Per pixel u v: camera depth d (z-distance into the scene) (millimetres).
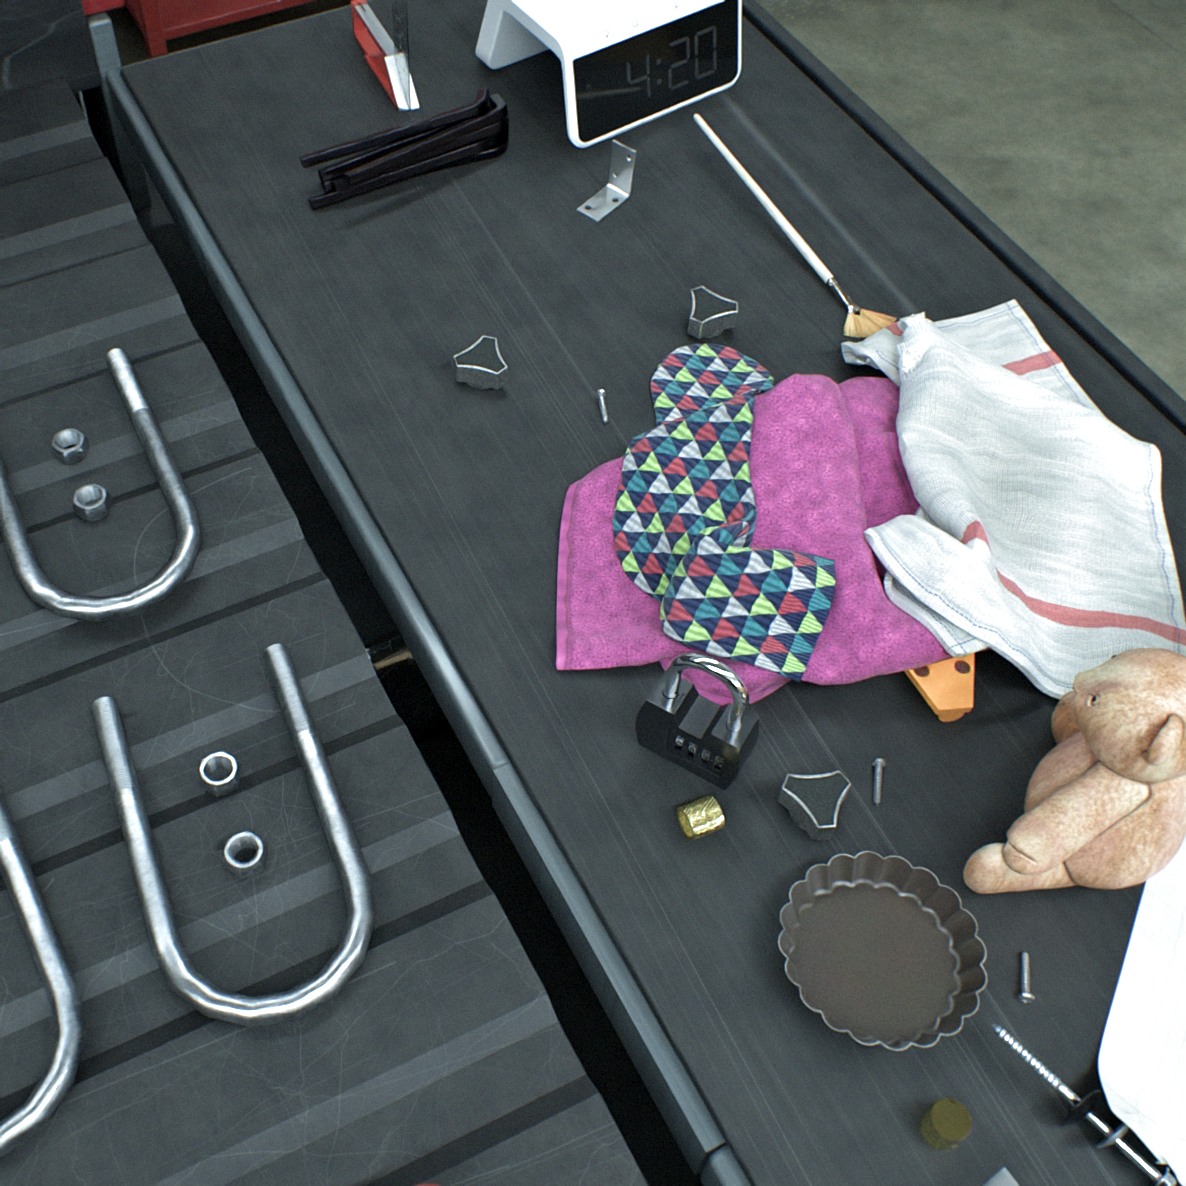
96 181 1056
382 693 798
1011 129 2546
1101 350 955
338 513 911
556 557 846
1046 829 667
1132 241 2365
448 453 895
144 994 695
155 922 695
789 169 1063
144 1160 642
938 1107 638
